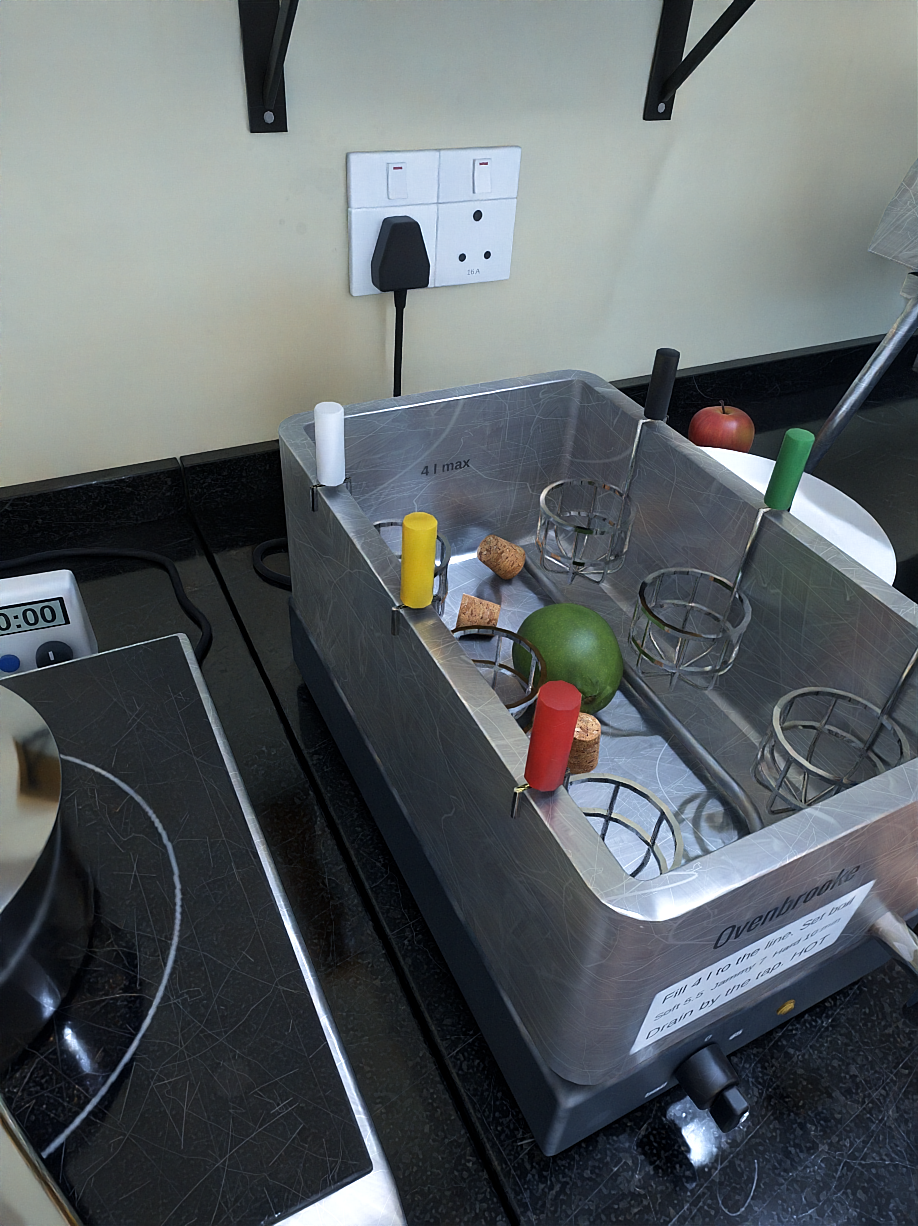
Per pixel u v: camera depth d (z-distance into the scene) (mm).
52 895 317
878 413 1015
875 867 324
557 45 683
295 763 550
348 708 492
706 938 281
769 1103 407
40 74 545
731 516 458
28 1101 313
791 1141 395
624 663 506
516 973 341
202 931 368
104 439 708
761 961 329
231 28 577
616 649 458
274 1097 319
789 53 782
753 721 483
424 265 707
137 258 636
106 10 541
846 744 424
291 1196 295
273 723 576
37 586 543
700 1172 383
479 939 374
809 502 755
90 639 583
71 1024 335
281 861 494
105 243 621
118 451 720
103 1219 286
